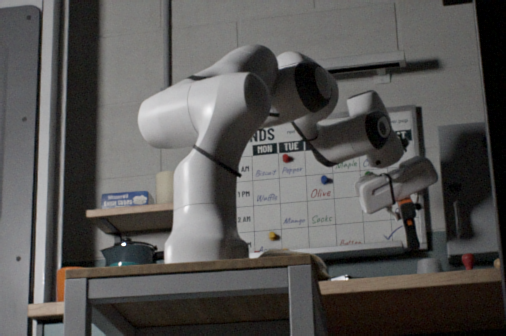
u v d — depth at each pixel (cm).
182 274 178.6
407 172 280.0
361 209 304.2
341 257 300.3
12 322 287.9
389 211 280.8
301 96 230.1
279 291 177.8
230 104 200.3
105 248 294.4
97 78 334.5
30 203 297.9
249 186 312.6
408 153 306.8
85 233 319.4
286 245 305.0
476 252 288.0
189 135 205.9
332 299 250.8
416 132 307.8
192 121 203.9
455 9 319.5
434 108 311.2
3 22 317.5
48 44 314.0
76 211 321.8
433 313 266.1
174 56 331.9
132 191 320.5
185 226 193.1
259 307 201.8
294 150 313.5
